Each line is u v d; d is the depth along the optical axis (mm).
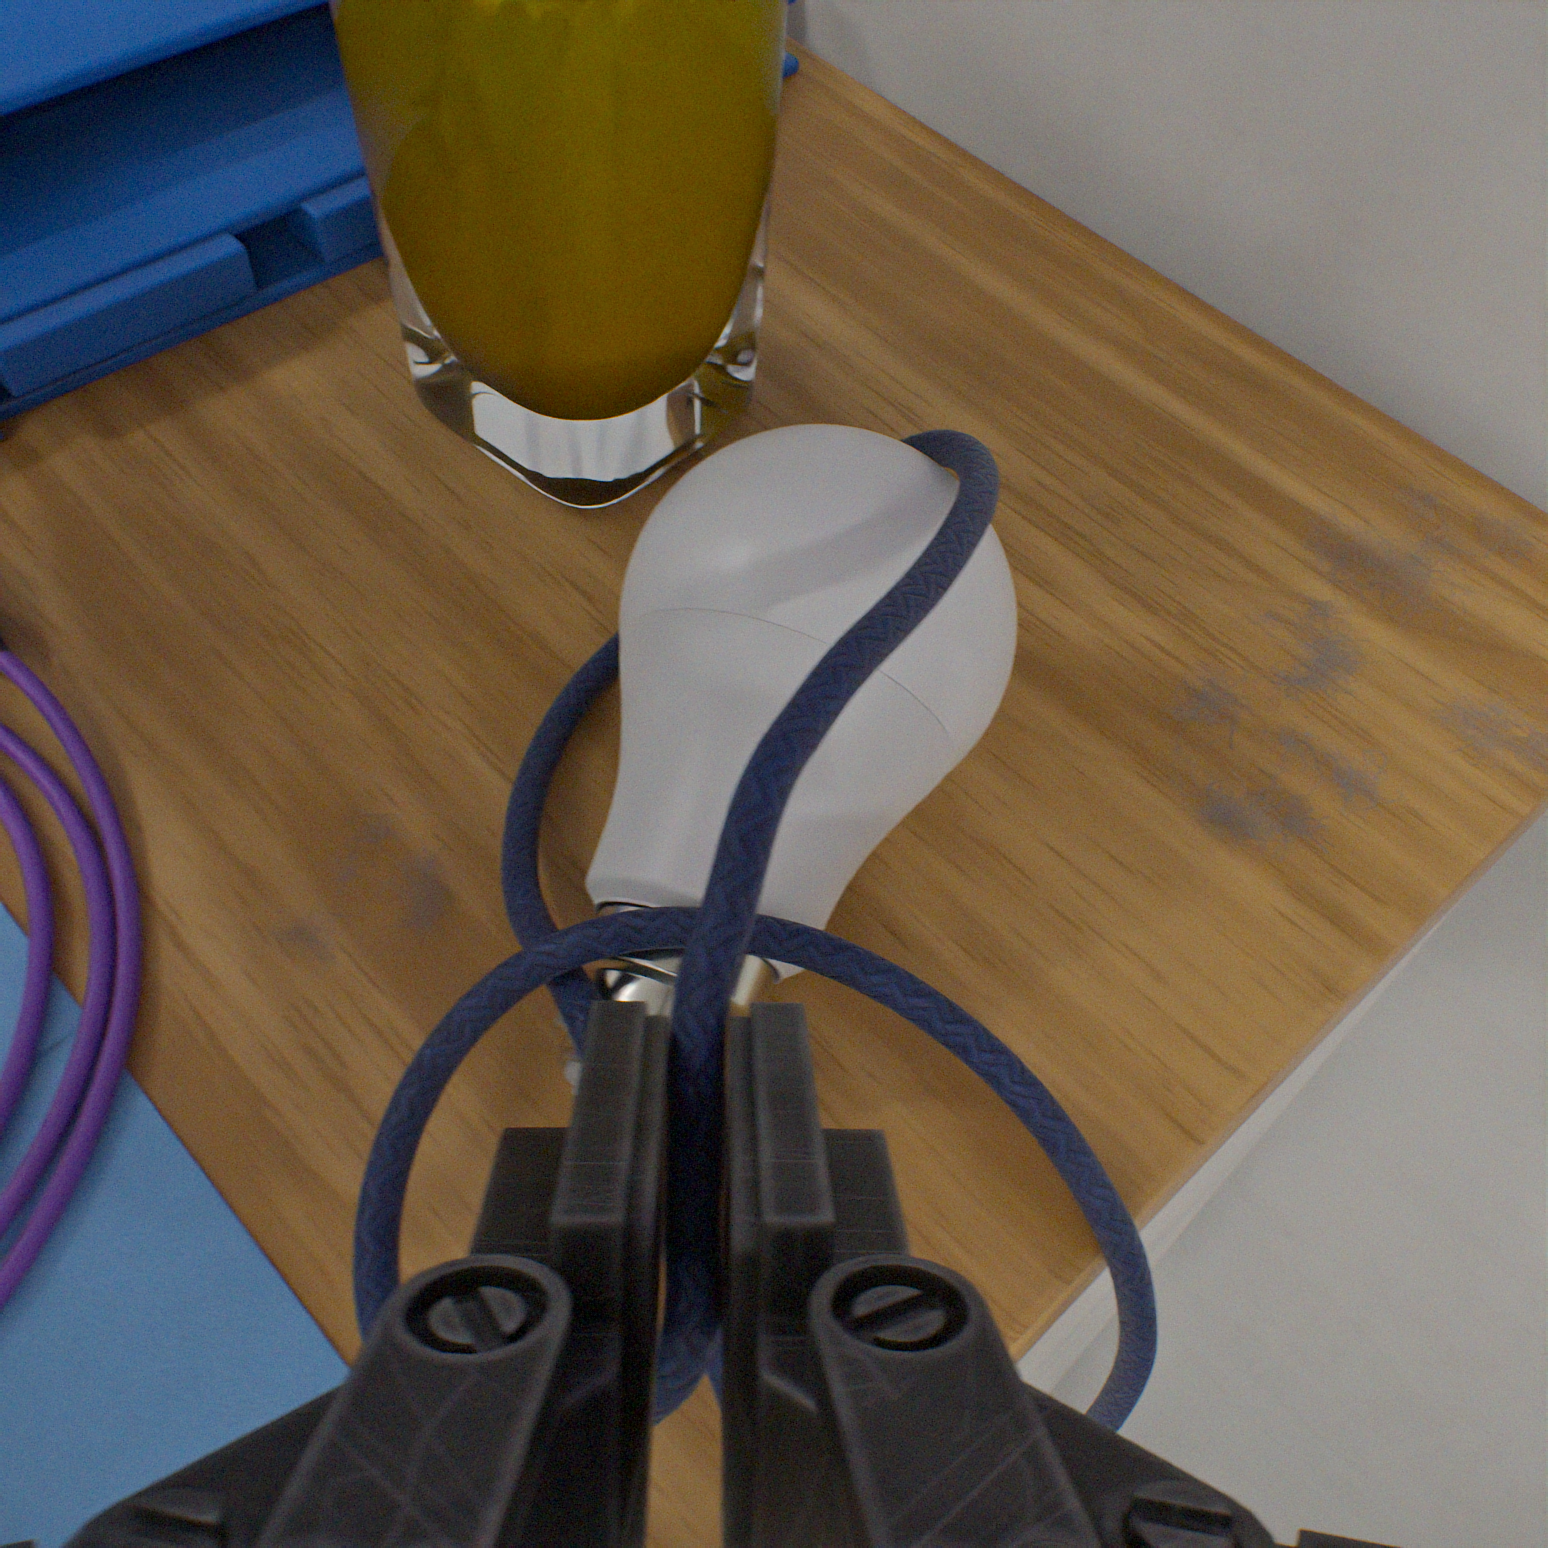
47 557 262
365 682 252
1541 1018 396
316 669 253
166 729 243
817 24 391
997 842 242
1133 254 357
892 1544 81
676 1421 188
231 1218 198
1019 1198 208
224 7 294
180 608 258
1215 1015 227
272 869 230
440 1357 94
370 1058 213
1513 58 271
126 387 288
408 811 238
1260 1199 549
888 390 305
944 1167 210
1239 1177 551
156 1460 181
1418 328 313
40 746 240
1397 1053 447
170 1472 180
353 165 301
